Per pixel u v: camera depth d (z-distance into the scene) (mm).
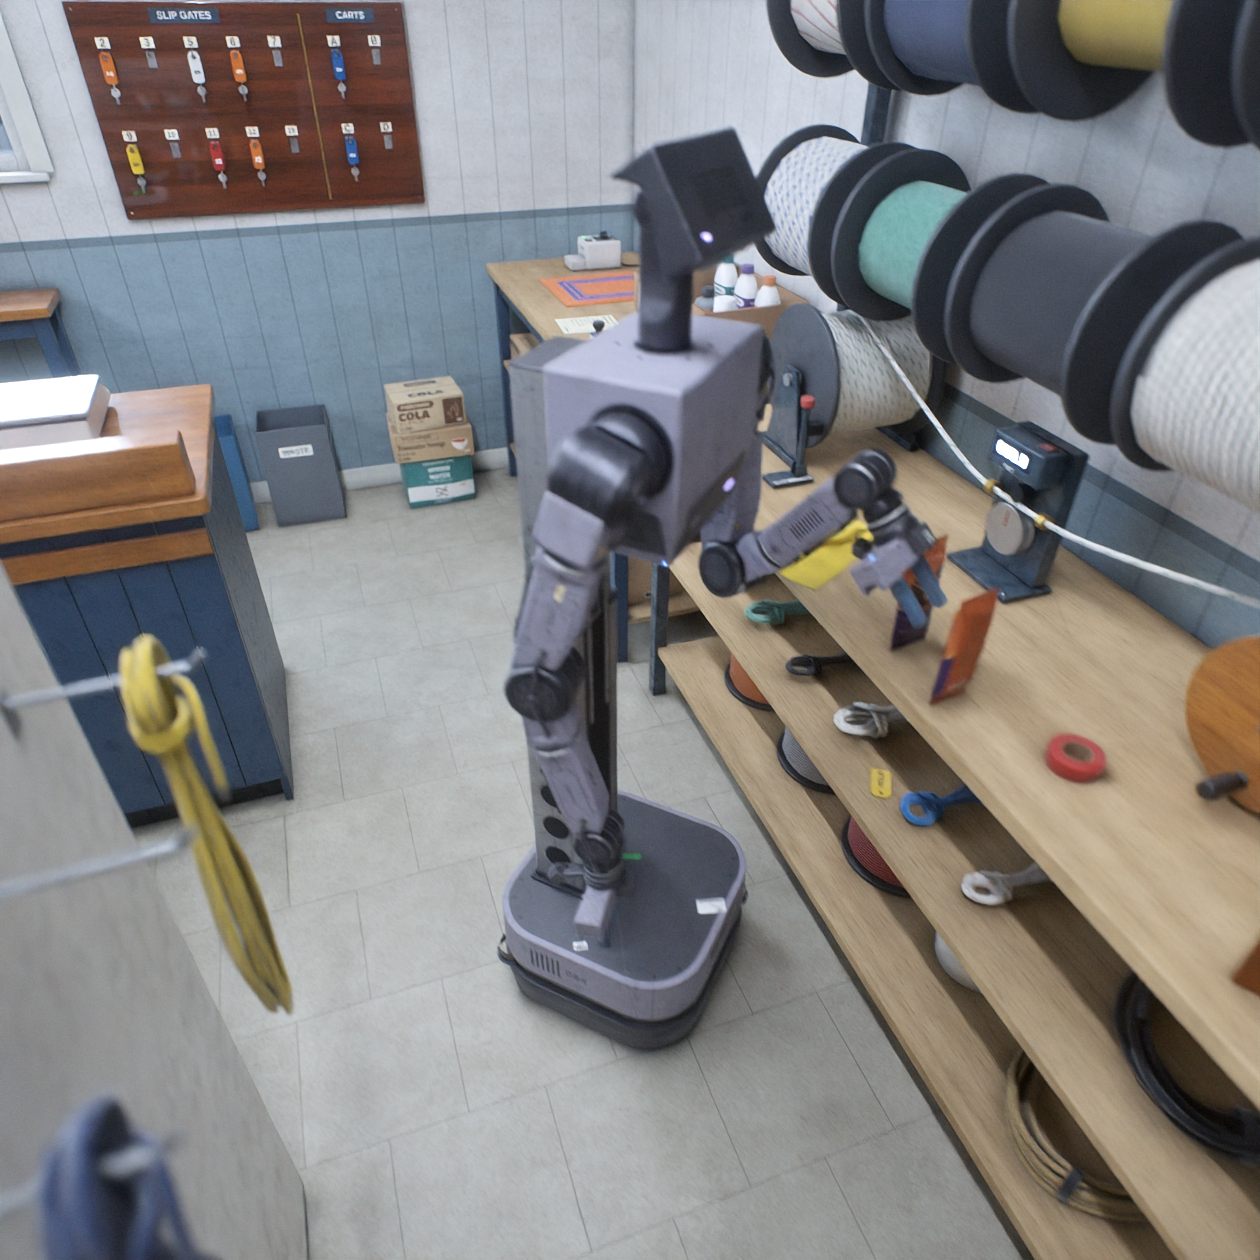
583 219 3515
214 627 1993
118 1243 470
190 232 3094
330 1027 1859
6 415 1872
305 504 3520
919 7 1336
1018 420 1799
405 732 2587
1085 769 1214
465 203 3338
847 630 1512
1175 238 1112
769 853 2240
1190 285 1043
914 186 1569
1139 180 1443
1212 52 984
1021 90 1300
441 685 2761
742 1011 1896
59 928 780
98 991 838
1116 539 1627
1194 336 1030
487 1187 1616
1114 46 1116
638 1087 1764
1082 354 1167
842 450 2093
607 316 2902
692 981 1695
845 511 1277
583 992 1750
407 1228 1562
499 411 3849
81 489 1718
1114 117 1463
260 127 2974
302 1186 1583
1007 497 1580
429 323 3540
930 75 1454
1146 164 1426
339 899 2117
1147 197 1435
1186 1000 968
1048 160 1604
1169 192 1398
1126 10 1070
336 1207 1587
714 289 2438
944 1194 1613
